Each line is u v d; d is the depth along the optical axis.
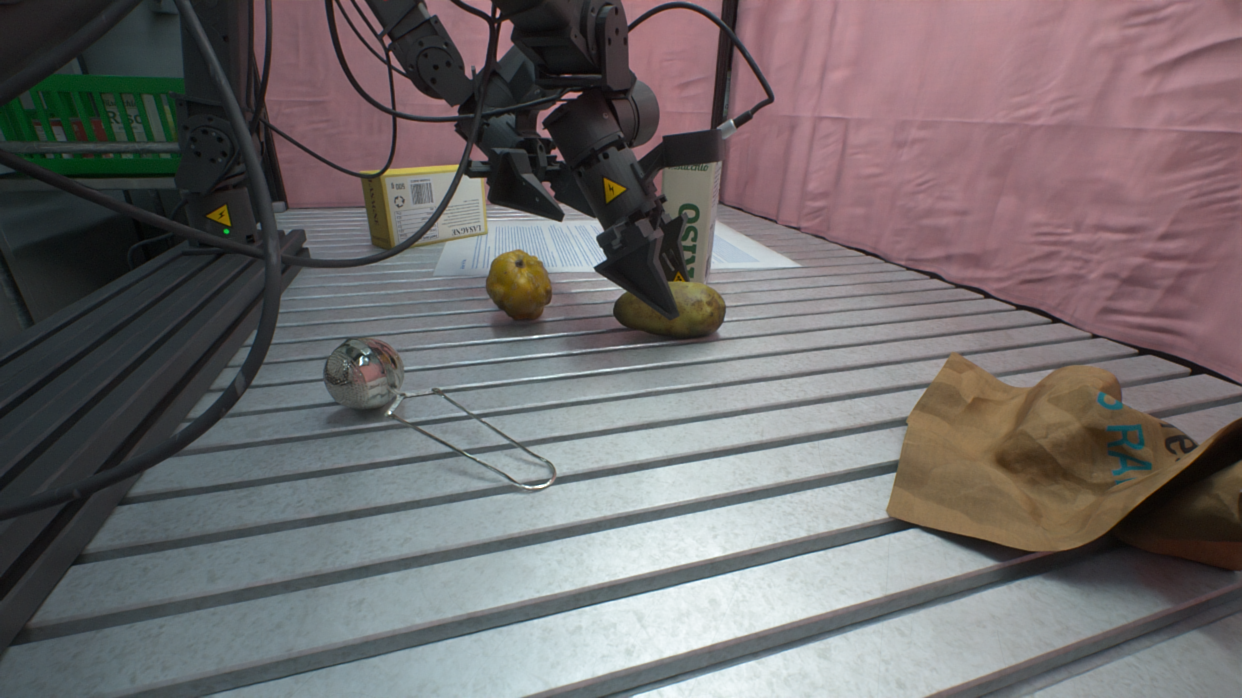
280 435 0.341
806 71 0.934
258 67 0.954
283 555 0.251
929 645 0.217
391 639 0.217
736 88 1.162
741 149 1.185
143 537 0.258
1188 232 0.476
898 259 0.787
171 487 0.292
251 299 0.492
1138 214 0.503
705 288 0.492
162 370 0.332
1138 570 0.257
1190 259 0.480
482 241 0.841
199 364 0.391
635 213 0.472
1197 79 0.454
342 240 0.823
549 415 0.372
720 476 0.315
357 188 1.081
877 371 0.452
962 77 0.667
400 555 0.253
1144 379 0.458
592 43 0.408
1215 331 0.473
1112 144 0.532
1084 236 0.561
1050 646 0.218
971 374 0.386
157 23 1.739
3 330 1.281
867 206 0.851
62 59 0.171
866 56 0.800
